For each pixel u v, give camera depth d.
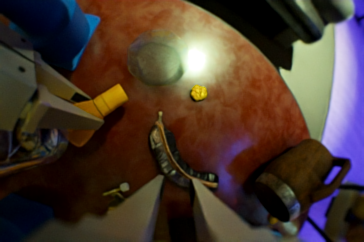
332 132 1.144
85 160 0.242
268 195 0.246
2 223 0.133
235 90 0.306
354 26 1.442
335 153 1.166
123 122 0.259
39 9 0.120
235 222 0.069
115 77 0.255
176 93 0.280
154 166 0.271
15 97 0.069
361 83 1.383
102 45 0.248
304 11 0.520
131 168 0.261
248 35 0.920
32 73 0.082
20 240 0.139
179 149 0.281
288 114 0.342
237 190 0.309
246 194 0.314
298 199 0.200
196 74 0.288
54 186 0.225
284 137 0.338
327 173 0.224
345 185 0.487
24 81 0.069
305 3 0.507
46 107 0.090
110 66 0.252
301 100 1.030
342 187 0.498
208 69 0.294
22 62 0.076
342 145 1.205
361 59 1.428
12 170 0.102
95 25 0.238
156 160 0.272
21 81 0.067
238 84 0.308
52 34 0.161
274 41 0.940
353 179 1.323
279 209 0.226
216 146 0.297
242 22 0.913
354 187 0.442
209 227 0.064
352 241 0.559
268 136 0.326
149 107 0.269
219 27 0.300
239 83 0.309
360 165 1.374
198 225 0.086
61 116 0.115
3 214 0.141
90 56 0.243
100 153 0.249
